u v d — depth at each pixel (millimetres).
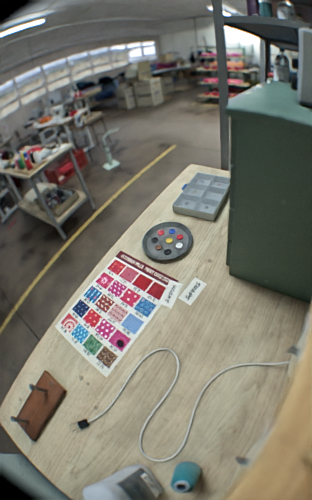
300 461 97
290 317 469
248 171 327
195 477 215
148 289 554
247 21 390
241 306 503
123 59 7455
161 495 224
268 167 304
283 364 402
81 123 2674
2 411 311
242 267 513
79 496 191
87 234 2033
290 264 426
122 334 480
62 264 1817
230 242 493
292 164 280
